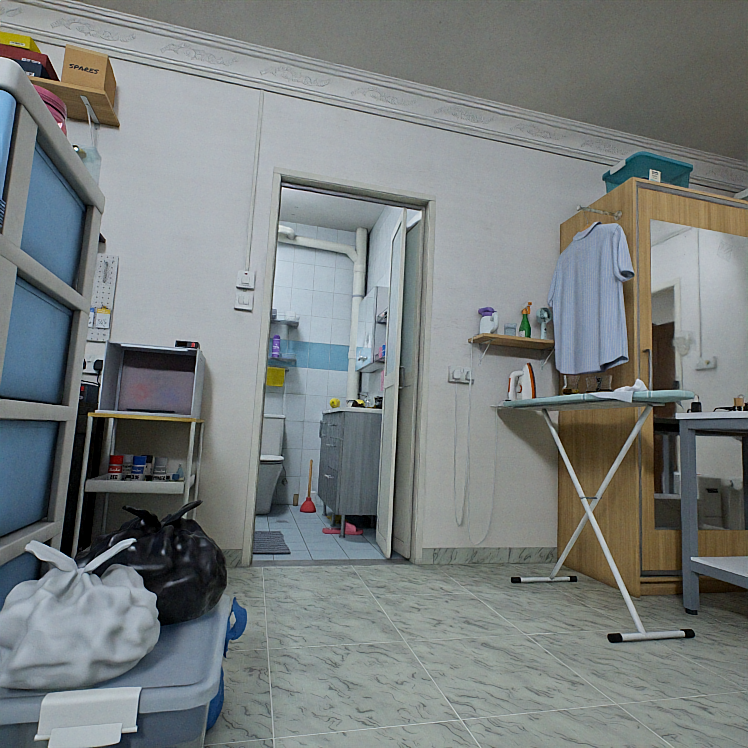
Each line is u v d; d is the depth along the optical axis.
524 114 2.907
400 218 2.905
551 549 2.763
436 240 2.785
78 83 2.171
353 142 2.718
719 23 2.238
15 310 0.735
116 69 2.437
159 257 2.398
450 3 2.208
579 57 2.477
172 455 2.322
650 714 1.239
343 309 4.674
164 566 0.817
